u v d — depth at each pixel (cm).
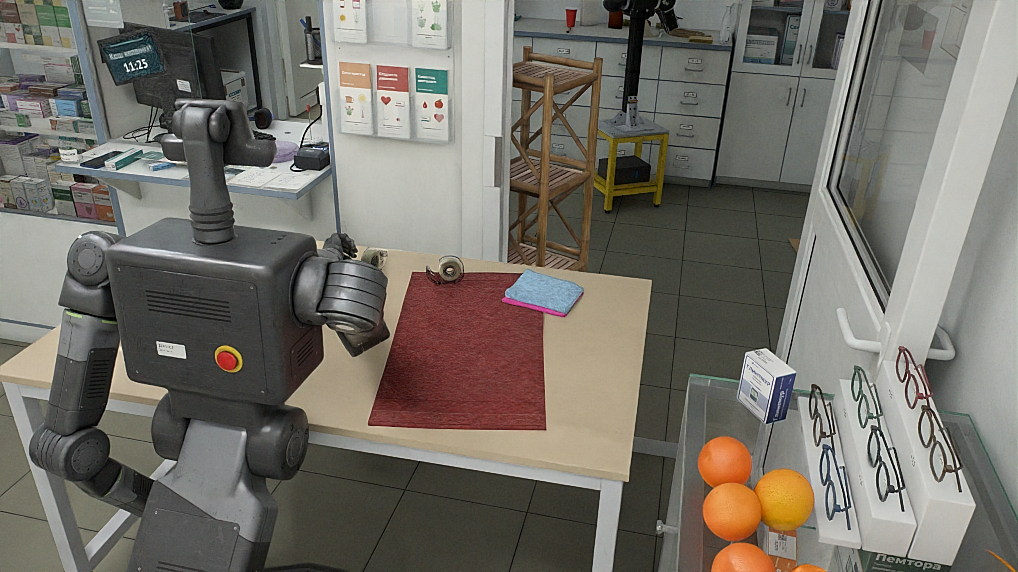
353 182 255.8
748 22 464.5
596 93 277.3
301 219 266.6
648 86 484.2
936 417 104.7
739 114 489.4
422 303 196.3
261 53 585.8
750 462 108.4
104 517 238.6
